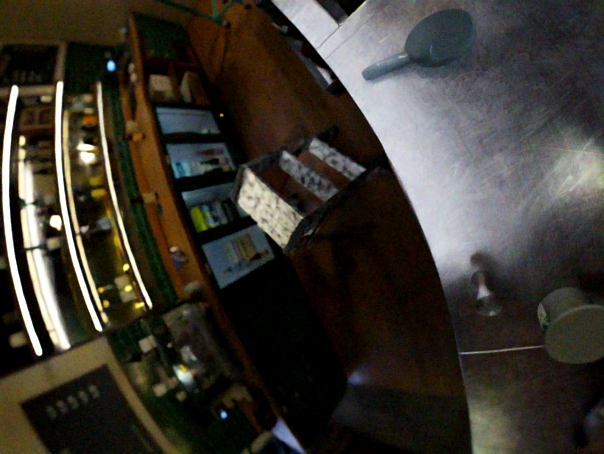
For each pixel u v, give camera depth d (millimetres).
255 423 1374
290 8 396
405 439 1217
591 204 115
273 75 1513
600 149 95
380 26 284
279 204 787
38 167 1121
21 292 752
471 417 255
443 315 971
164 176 1309
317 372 1451
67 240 1007
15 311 685
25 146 998
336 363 1695
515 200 205
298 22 396
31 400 563
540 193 174
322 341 1633
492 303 207
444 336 969
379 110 341
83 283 1056
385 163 1104
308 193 1565
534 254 188
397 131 328
